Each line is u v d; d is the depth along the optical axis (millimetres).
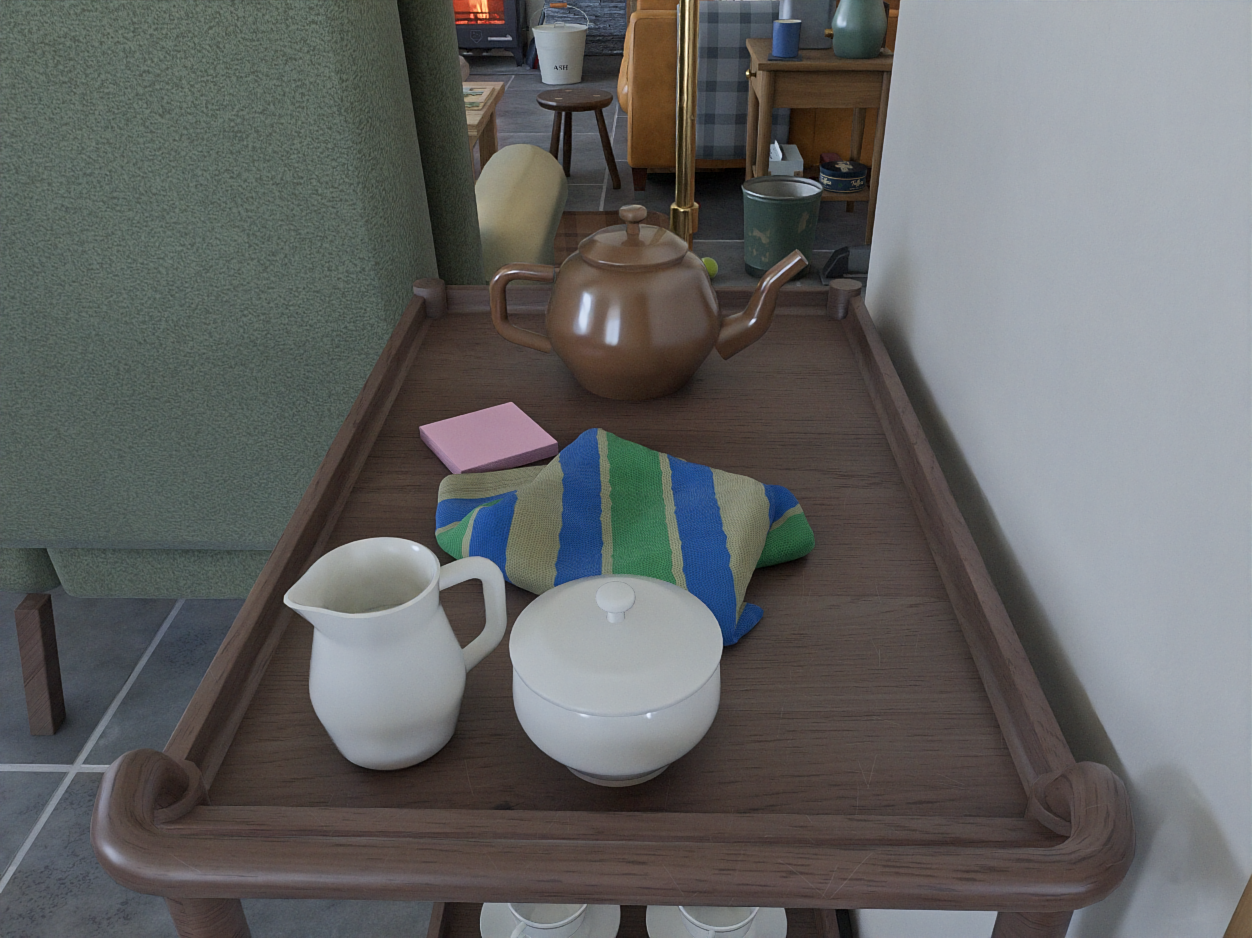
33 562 1453
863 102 3060
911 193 872
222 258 1055
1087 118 519
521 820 442
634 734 445
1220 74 397
